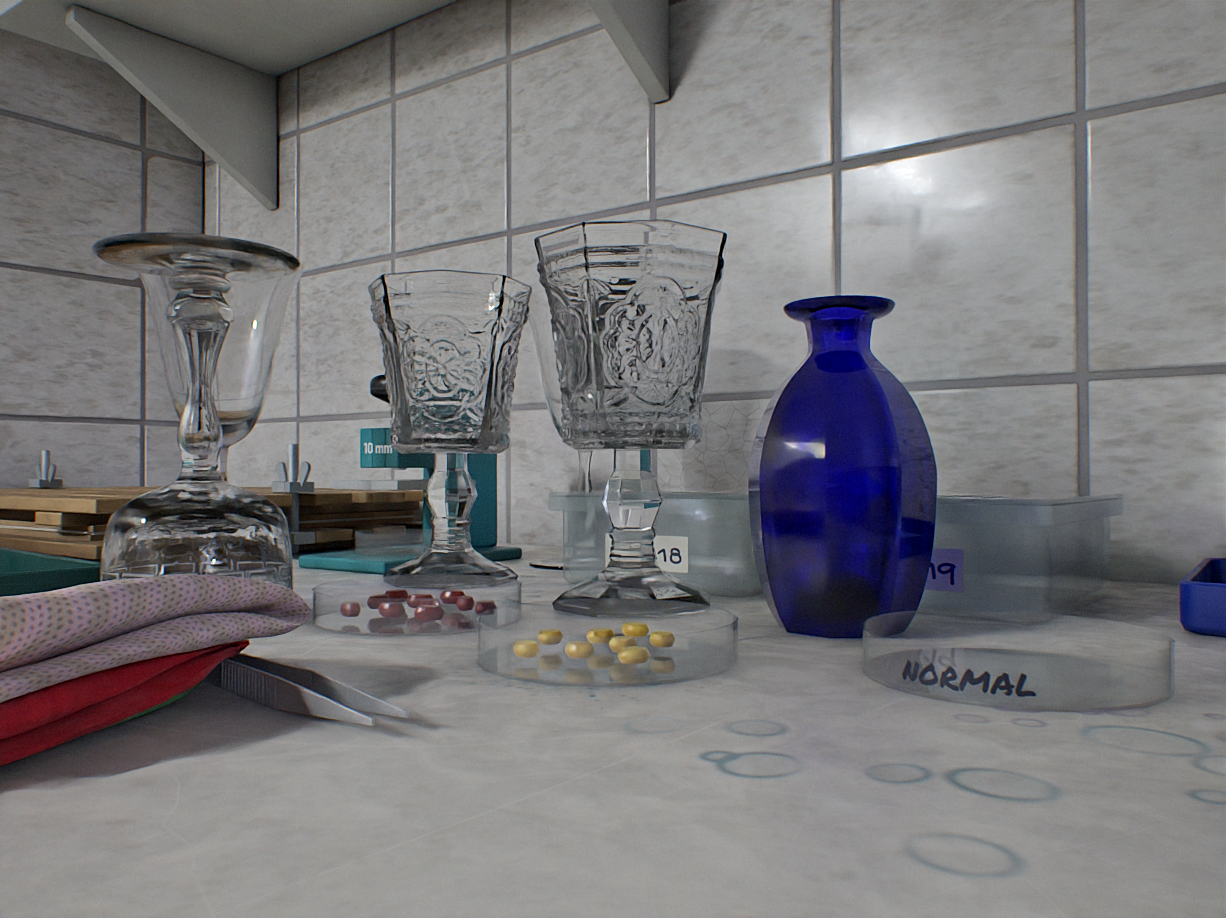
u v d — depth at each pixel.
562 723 0.242
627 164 0.757
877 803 0.184
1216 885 0.147
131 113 1.060
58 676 0.213
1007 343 0.584
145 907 0.141
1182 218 0.529
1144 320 0.540
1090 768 0.205
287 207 1.027
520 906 0.141
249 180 1.008
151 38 0.927
